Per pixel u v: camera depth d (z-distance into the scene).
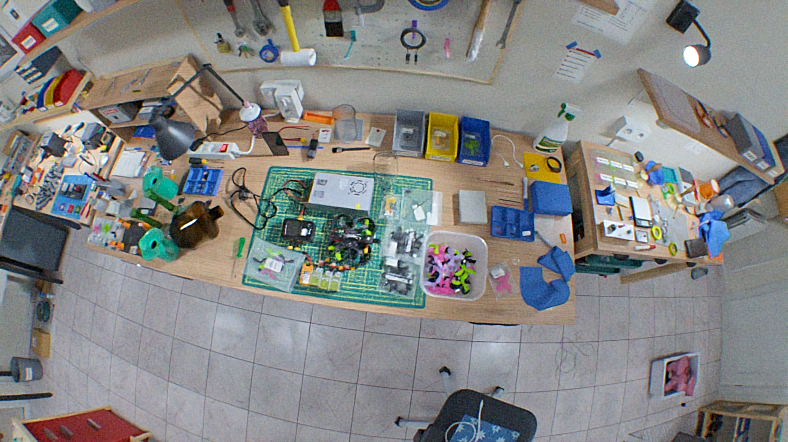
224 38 0.736
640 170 0.946
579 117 0.809
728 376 1.109
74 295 1.546
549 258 0.877
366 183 0.929
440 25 0.661
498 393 1.308
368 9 0.608
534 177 0.993
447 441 0.932
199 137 1.076
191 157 1.018
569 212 0.900
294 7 0.639
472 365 1.449
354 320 1.543
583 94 0.789
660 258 0.842
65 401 1.235
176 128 0.634
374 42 0.750
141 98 0.773
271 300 1.578
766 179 0.492
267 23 0.673
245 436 1.308
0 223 0.976
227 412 1.353
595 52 0.617
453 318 0.841
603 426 1.253
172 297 1.573
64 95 0.712
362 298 0.862
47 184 1.024
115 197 0.996
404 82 0.927
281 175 1.000
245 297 1.583
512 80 0.825
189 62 0.802
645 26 0.462
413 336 1.511
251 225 0.944
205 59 0.846
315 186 0.928
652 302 1.503
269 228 0.936
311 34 0.734
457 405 0.990
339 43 0.764
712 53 0.400
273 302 1.575
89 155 1.090
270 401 1.388
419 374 1.442
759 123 0.472
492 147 1.035
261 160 1.026
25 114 0.780
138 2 0.377
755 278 1.072
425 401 1.391
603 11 0.332
